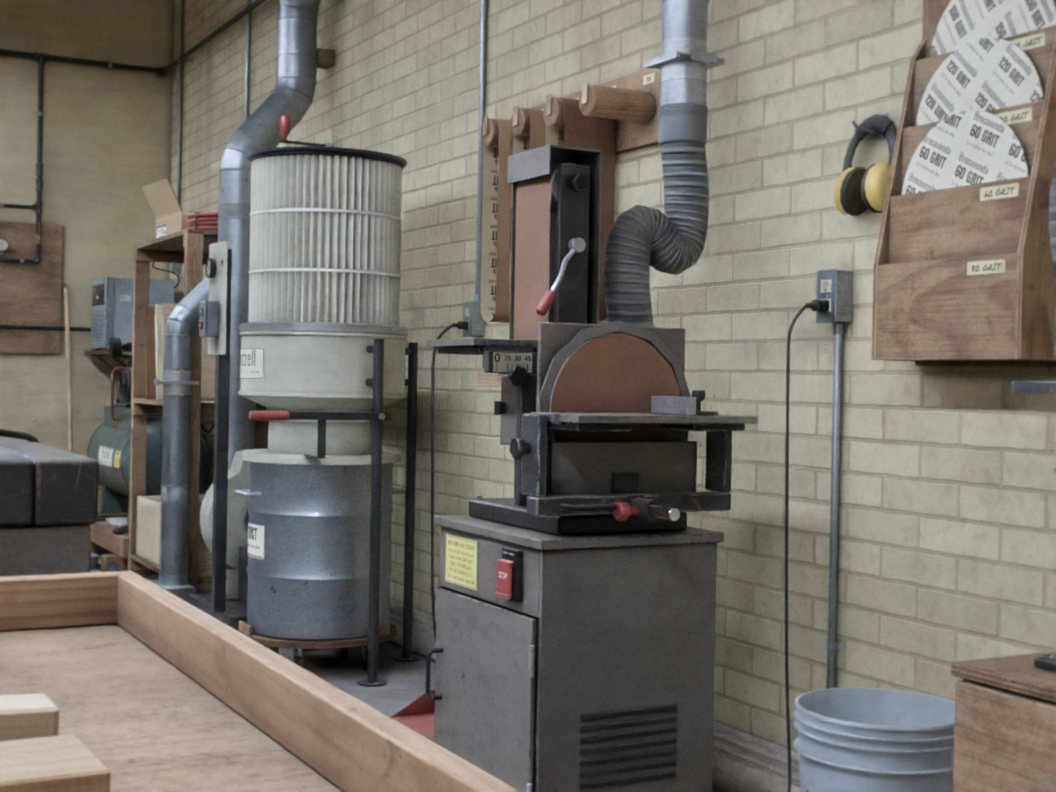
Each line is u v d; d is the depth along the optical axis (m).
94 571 6.483
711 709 2.845
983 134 2.481
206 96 7.177
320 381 4.211
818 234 2.983
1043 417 2.452
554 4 4.002
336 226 4.238
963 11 2.599
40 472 0.943
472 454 4.426
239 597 5.048
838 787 2.353
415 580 4.800
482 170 4.372
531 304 3.029
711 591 2.840
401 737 0.472
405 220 4.916
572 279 2.967
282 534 4.263
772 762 3.066
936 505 2.673
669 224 3.121
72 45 7.536
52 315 7.492
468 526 2.915
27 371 7.457
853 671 2.870
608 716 2.726
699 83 3.144
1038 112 2.387
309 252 4.242
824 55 2.974
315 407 4.277
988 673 1.803
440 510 4.630
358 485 4.293
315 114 5.741
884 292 2.632
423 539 4.746
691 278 3.391
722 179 3.286
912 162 2.634
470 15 4.481
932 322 2.523
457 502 4.517
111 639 0.792
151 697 0.653
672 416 2.641
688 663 2.817
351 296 4.256
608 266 3.096
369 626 4.226
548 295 2.891
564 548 2.668
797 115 3.050
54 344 7.500
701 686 2.833
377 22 5.168
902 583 2.750
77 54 7.549
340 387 4.224
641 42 3.600
